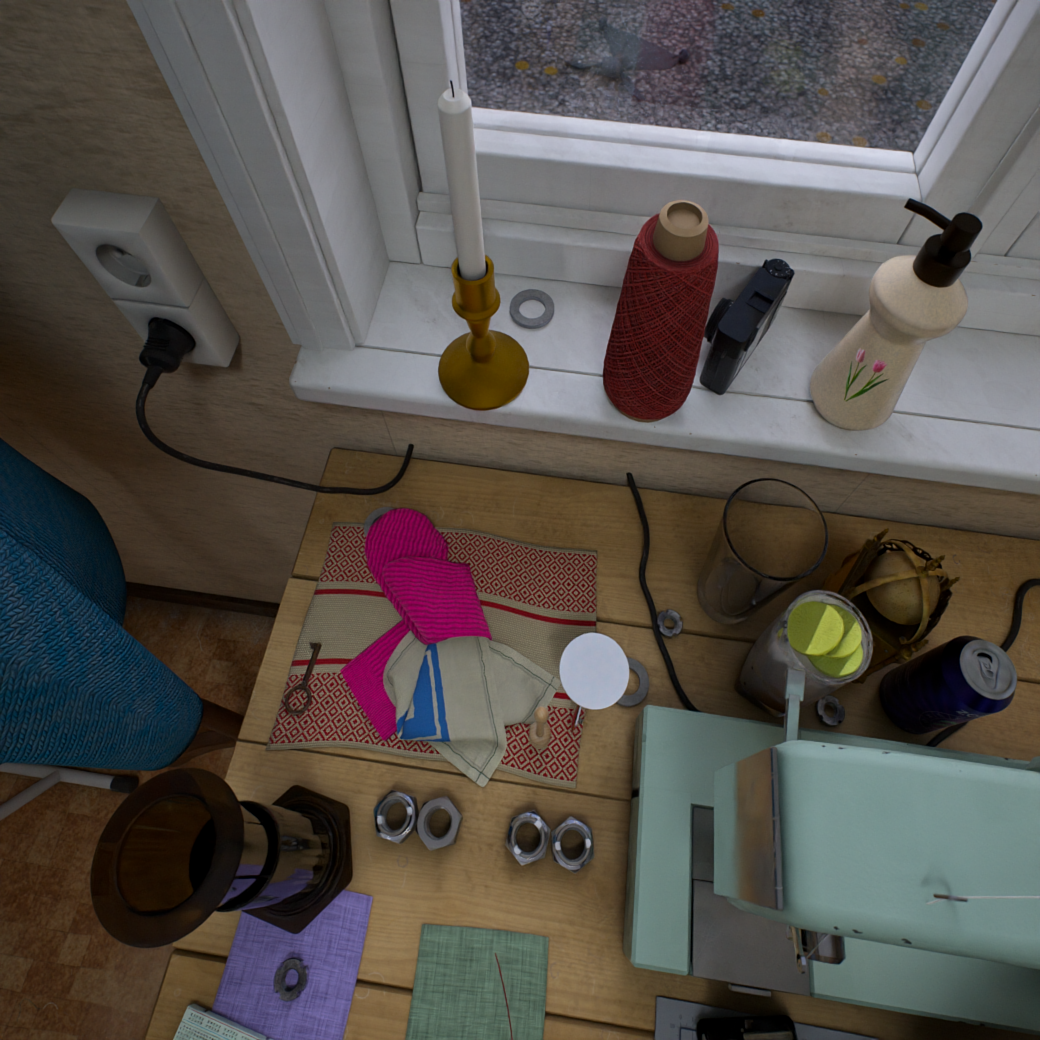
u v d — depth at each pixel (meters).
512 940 0.507
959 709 0.497
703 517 0.676
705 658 0.610
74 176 0.452
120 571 0.581
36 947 1.119
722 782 0.410
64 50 0.374
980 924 0.283
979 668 0.489
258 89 0.370
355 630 0.616
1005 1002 0.443
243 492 0.876
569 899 0.521
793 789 0.318
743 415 0.539
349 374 0.552
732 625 0.624
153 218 0.453
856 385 0.491
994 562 0.658
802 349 0.572
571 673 0.510
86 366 0.660
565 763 0.565
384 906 0.517
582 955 0.504
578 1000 0.491
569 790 0.557
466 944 0.505
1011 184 0.476
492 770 0.561
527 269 0.595
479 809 0.549
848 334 0.494
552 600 0.632
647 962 0.451
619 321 0.467
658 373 0.473
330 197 0.465
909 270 0.426
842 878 0.295
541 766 0.564
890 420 0.539
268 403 0.672
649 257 0.406
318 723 0.577
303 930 0.508
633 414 0.519
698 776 0.505
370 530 0.653
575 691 0.504
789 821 0.313
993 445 0.529
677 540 0.664
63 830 1.200
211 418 0.716
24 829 1.200
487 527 0.667
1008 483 0.529
